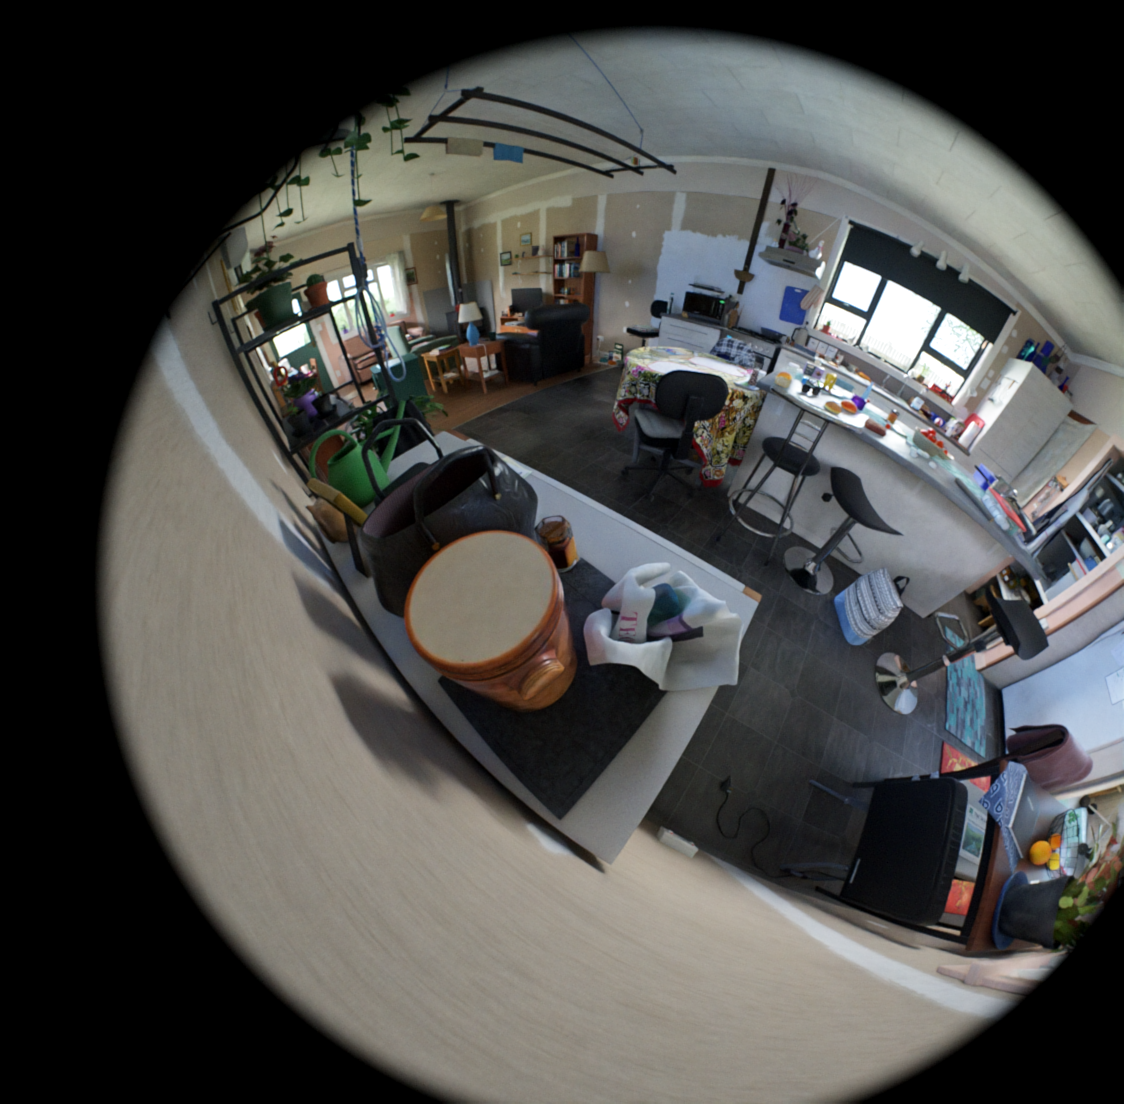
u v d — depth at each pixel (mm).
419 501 219
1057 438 1002
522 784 285
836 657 1399
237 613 89
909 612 1676
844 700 1261
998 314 988
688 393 1239
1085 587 691
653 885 283
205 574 66
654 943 143
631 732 338
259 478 236
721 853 845
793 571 1681
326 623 235
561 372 3037
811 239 1575
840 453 1380
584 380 3111
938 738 1156
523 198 2096
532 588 225
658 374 1358
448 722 307
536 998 51
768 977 125
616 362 3719
